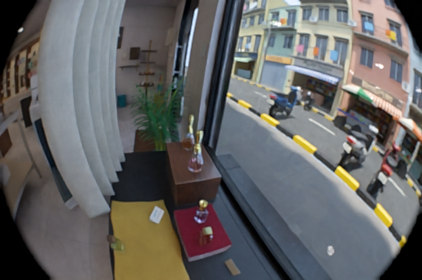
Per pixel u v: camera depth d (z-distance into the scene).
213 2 0.643
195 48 0.968
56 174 0.595
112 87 0.516
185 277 0.288
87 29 0.203
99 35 0.281
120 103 2.798
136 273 0.247
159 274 0.275
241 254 0.401
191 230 0.414
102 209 0.382
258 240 0.458
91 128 0.348
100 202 0.371
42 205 0.419
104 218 0.766
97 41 0.288
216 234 0.414
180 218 0.450
